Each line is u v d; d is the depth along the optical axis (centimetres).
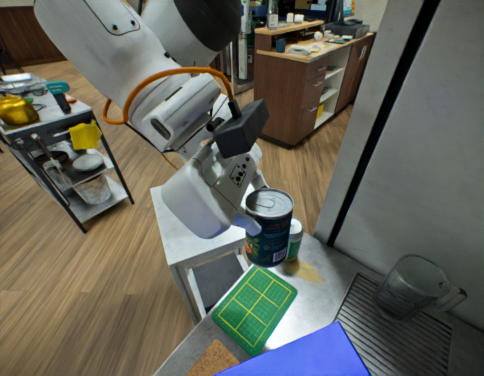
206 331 49.9
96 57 21.7
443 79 34.4
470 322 53.2
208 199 21.8
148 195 210.5
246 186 29.1
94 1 20.8
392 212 50.5
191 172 21.4
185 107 19.9
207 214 21.9
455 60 32.7
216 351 46.9
